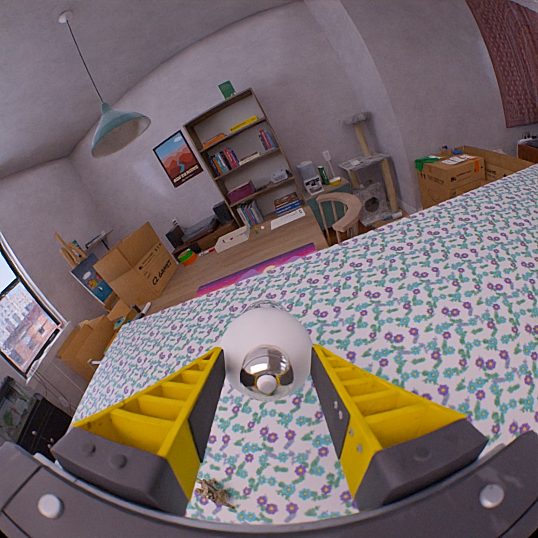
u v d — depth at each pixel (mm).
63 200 2025
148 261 1215
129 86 1709
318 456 177
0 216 1118
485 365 153
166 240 2904
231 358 114
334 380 75
